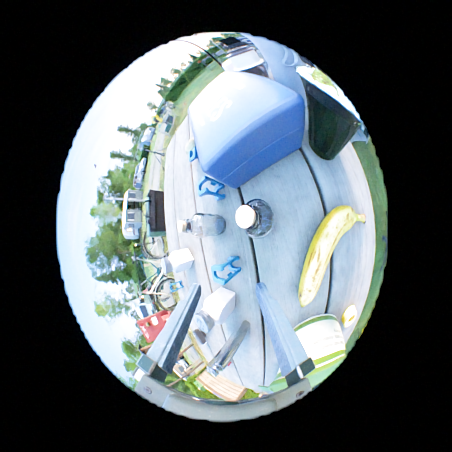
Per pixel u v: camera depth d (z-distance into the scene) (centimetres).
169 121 206.1
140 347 86.7
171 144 43.9
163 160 281.9
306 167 9.8
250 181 16.3
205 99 10.9
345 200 5.7
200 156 11.2
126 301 744.4
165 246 243.8
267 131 7.1
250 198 16.5
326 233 6.7
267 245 14.8
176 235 34.9
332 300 6.2
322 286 8.2
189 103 188.7
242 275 17.8
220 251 21.1
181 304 7.2
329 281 8.1
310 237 10.3
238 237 18.3
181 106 239.6
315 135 5.5
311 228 10.2
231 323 19.7
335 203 7.2
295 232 11.9
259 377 11.1
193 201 27.1
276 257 13.8
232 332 19.5
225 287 20.6
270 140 8.2
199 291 10.5
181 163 32.7
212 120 9.7
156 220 54.1
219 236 21.2
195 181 26.4
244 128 7.1
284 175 12.4
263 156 10.8
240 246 18.0
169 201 39.5
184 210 30.4
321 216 9.0
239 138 7.8
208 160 10.2
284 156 11.3
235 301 18.9
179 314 6.0
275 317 5.2
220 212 20.8
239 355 17.7
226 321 20.7
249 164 11.9
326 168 7.5
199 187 16.8
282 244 13.2
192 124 13.1
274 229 14.0
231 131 8.0
